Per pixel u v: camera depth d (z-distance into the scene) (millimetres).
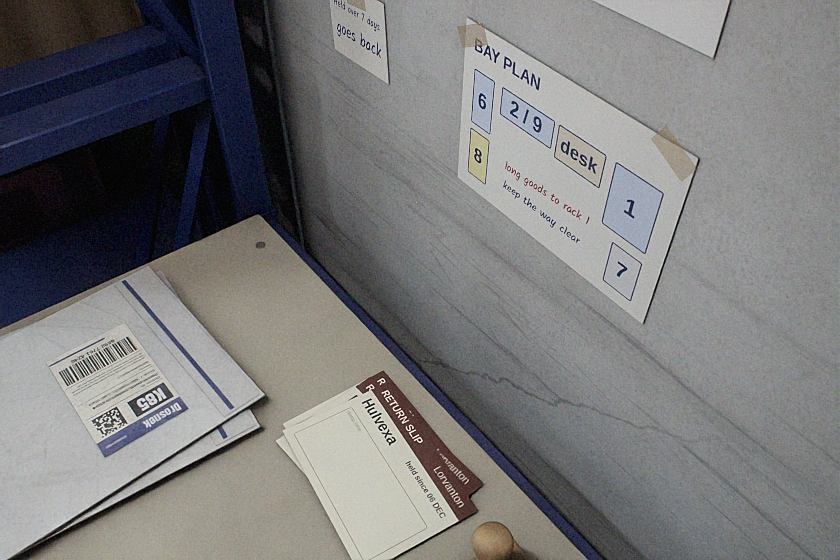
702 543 610
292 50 827
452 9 570
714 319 491
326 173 899
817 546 506
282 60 859
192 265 816
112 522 607
